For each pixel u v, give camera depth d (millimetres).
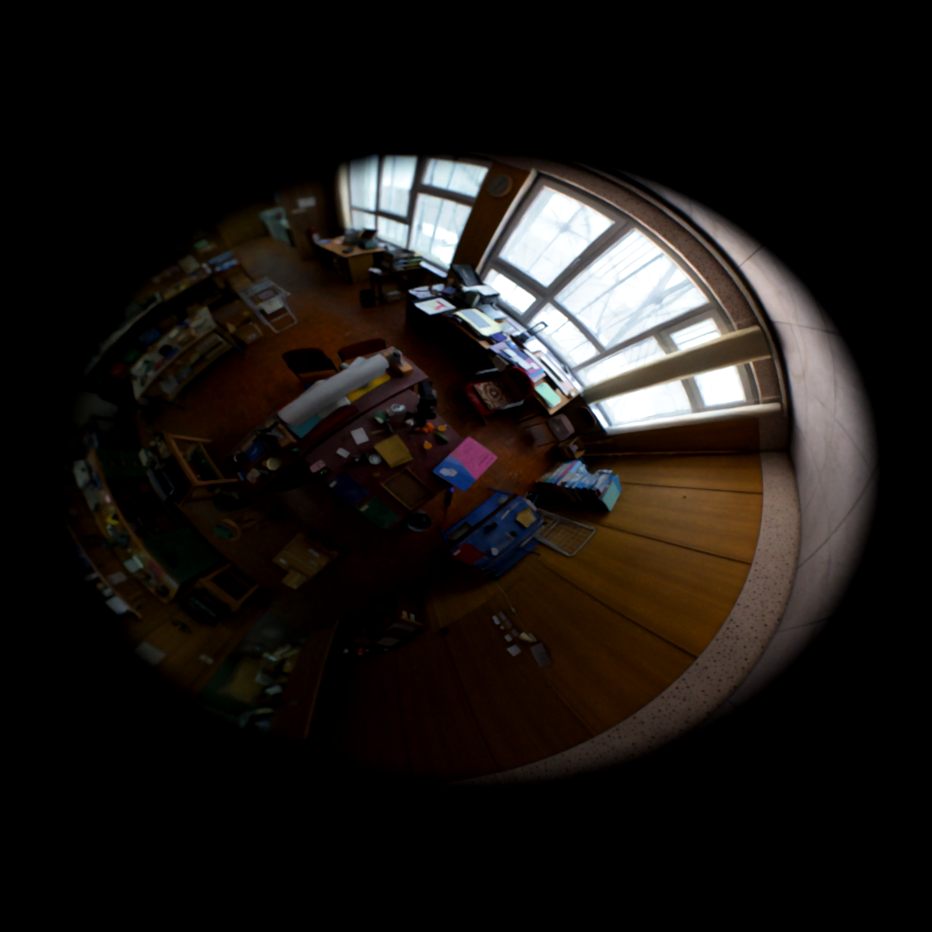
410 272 1342
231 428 1371
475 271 1158
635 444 2042
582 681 417
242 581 1257
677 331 706
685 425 1276
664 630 456
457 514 2364
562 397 1961
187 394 968
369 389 1280
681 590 603
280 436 994
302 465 1346
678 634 374
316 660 950
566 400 1982
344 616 1854
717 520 749
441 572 2323
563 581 1335
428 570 2265
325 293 1480
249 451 969
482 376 2398
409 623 1442
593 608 924
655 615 584
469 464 1410
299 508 1749
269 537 1591
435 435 1490
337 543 1898
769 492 461
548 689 447
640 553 1082
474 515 2056
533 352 1813
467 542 1623
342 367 1118
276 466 1050
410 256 1034
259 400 1486
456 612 1592
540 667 646
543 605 1204
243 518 1466
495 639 1065
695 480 1159
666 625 476
